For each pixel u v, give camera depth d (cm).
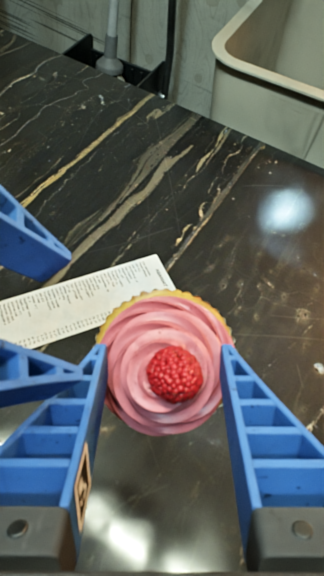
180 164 57.1
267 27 79.2
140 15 119.8
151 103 63.6
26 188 52.2
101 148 57.3
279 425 14.4
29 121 58.9
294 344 44.1
